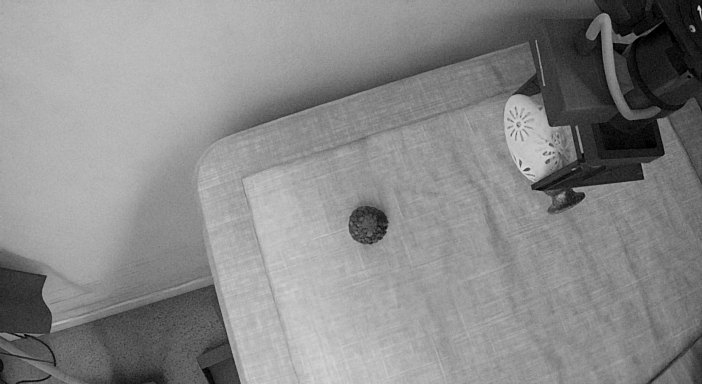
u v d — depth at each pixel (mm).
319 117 734
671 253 634
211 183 716
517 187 680
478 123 712
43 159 764
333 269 665
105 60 629
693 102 700
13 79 587
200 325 1558
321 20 702
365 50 795
